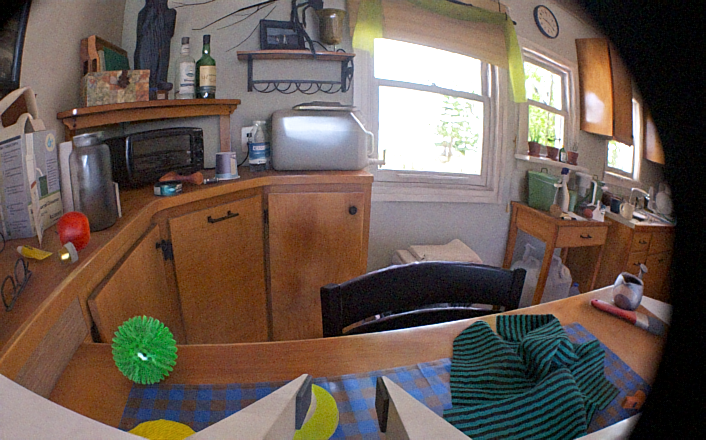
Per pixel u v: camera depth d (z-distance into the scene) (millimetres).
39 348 312
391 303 594
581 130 1641
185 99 1114
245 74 1349
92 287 492
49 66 672
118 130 1329
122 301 583
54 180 655
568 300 534
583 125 1587
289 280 1318
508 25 1294
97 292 487
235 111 1406
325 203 1228
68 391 329
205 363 417
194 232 975
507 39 1316
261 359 431
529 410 286
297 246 1273
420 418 75
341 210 1245
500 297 591
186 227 947
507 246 1828
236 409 343
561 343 335
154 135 996
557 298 1688
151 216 800
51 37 631
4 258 455
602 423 238
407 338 469
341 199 1230
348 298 541
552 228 1416
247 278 1205
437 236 1761
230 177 1129
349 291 540
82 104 848
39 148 572
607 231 1511
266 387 379
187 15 1196
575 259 1847
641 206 1892
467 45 1330
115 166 1029
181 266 961
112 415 309
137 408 326
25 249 449
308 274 1319
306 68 1374
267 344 462
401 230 1719
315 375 402
